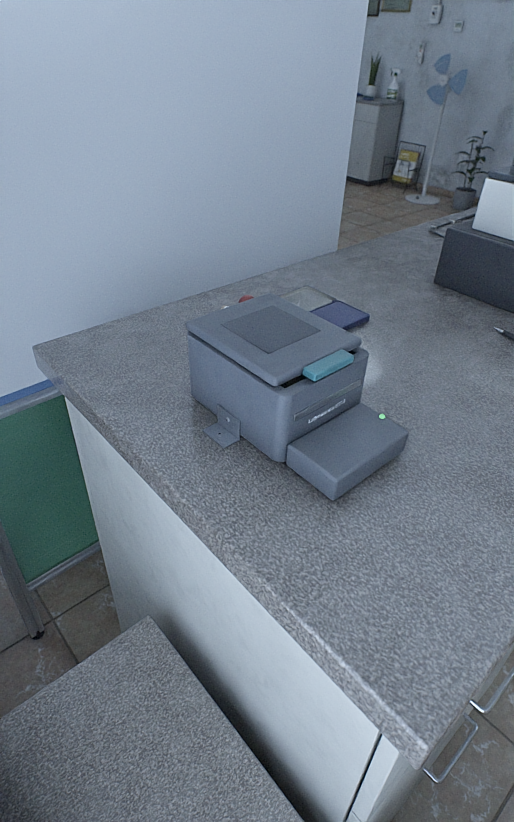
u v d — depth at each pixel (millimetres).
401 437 542
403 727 349
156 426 591
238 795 576
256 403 523
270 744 647
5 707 1187
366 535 476
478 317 854
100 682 667
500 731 1191
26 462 1512
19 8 683
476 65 4421
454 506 510
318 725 508
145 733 622
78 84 775
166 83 868
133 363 697
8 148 749
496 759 1144
